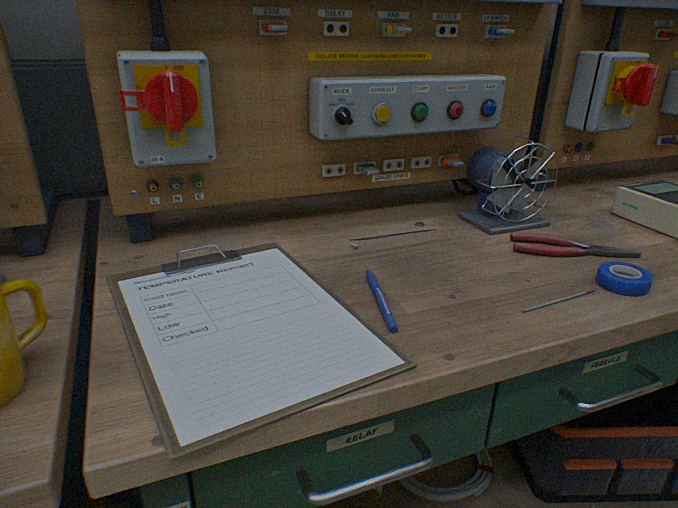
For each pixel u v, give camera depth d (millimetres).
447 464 1224
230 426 393
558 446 1059
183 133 586
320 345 494
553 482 1098
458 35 765
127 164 656
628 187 842
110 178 655
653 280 647
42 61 802
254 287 599
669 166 1188
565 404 633
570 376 612
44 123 835
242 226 787
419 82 717
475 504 1124
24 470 357
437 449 567
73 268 644
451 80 736
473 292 608
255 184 735
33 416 405
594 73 842
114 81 613
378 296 577
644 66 802
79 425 1082
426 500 1130
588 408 585
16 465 361
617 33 842
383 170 803
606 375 643
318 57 697
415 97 724
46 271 635
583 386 632
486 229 779
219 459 401
